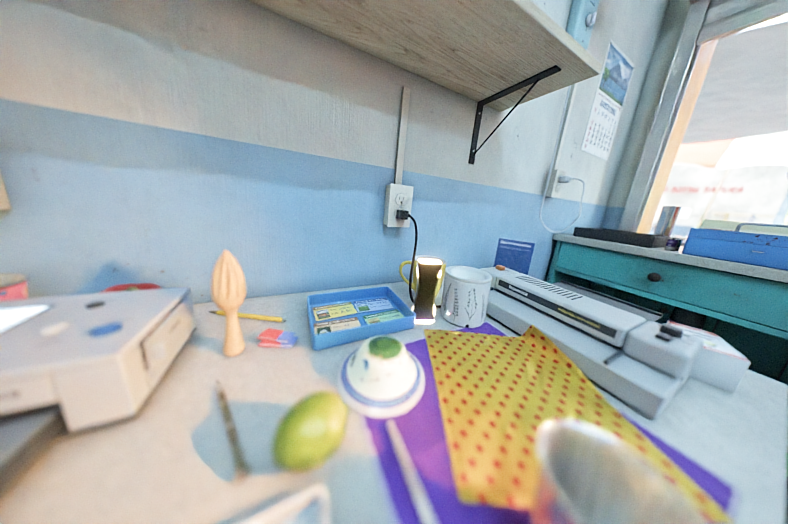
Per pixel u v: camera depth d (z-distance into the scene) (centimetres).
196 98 37.0
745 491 20.7
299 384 27.6
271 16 39.0
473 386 29.7
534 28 36.9
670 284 71.4
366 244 58.3
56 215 33.0
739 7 82.2
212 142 39.2
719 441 25.4
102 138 33.3
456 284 43.0
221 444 20.4
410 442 22.1
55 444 19.2
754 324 58.4
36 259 33.1
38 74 29.5
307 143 46.3
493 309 48.2
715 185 555.4
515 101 61.8
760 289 57.6
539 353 38.1
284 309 44.6
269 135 42.9
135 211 36.8
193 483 17.6
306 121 45.2
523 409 26.9
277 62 40.9
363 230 57.0
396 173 56.4
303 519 16.0
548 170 88.8
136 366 21.5
